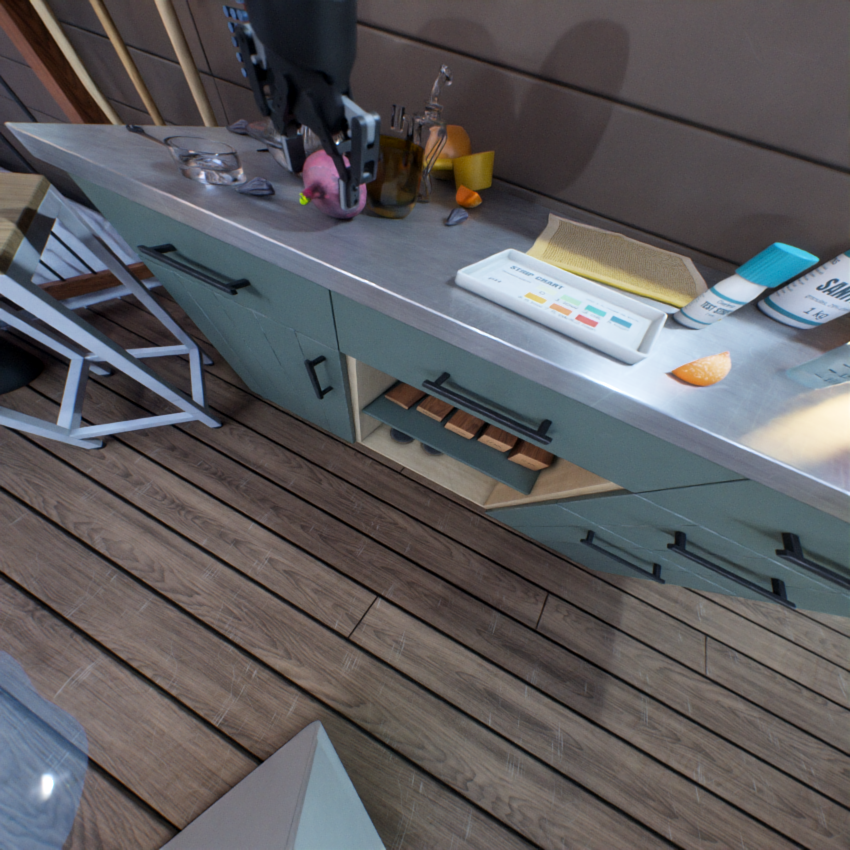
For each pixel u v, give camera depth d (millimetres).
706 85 386
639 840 624
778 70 355
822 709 842
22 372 962
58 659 625
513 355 268
